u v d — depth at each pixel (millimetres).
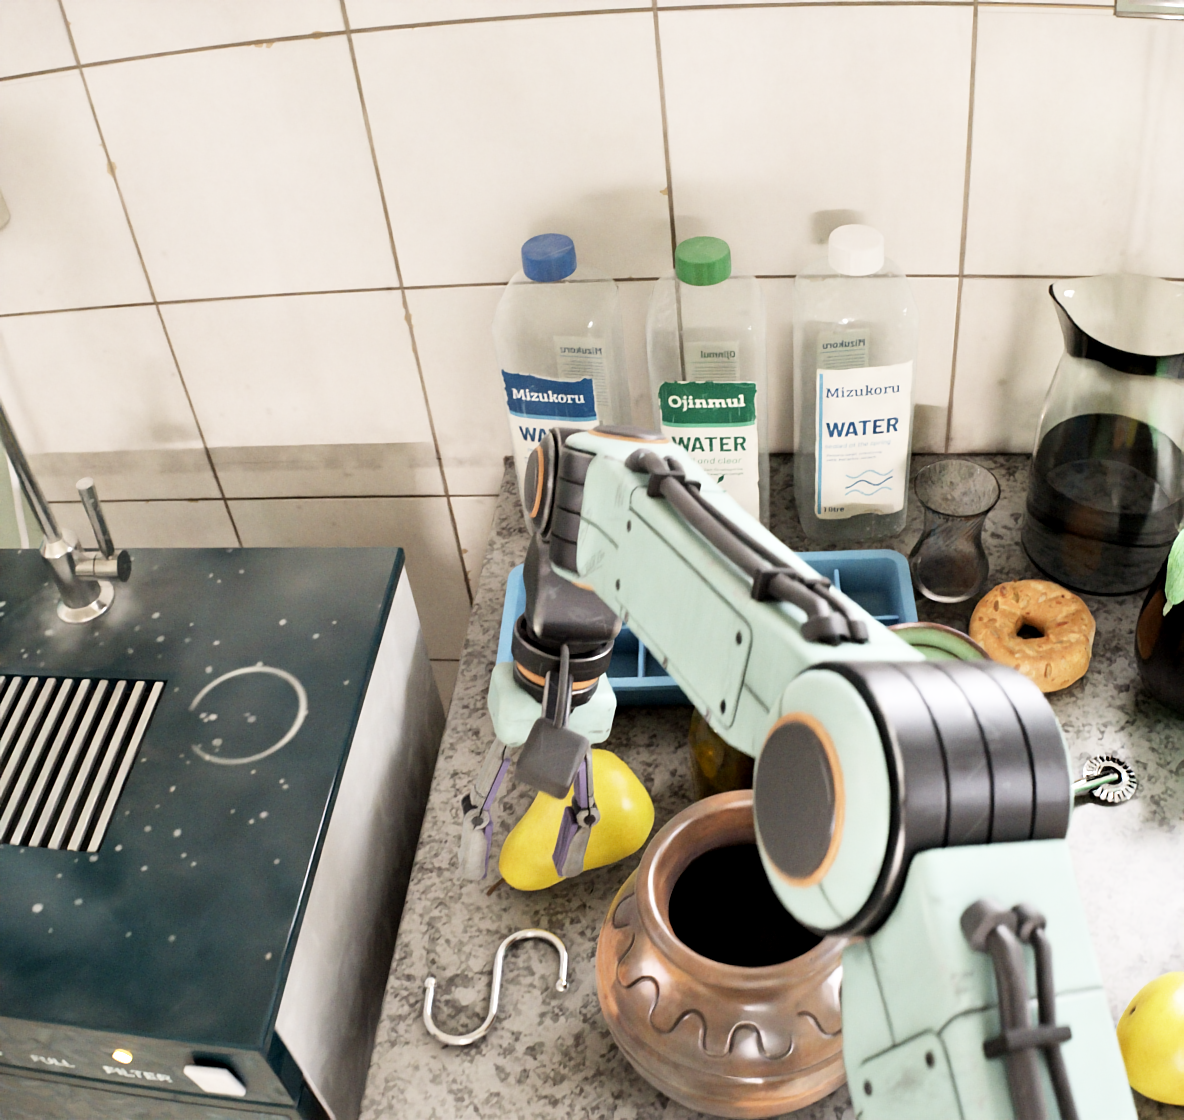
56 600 862
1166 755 774
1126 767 768
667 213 885
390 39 815
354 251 932
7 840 766
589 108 837
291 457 1076
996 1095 256
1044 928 279
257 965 645
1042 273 880
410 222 911
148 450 1087
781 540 950
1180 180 815
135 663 811
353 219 914
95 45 832
